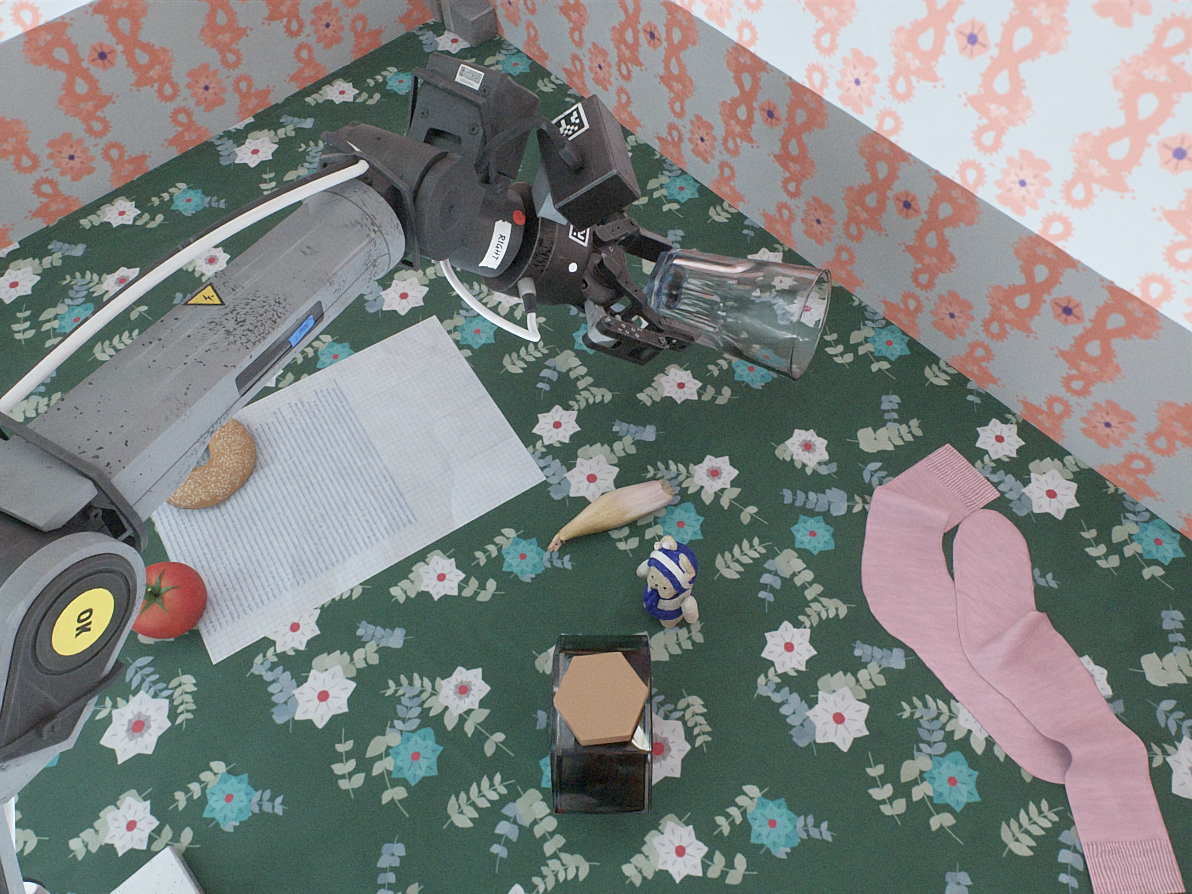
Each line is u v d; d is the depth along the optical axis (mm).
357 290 446
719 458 757
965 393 786
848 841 607
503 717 652
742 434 769
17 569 301
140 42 849
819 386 792
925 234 729
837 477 746
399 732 648
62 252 885
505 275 588
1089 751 613
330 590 703
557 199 530
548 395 792
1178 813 613
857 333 821
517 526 728
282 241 426
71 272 872
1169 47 505
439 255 490
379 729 649
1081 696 650
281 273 411
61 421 344
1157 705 649
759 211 875
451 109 514
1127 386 669
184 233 896
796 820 614
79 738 650
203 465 737
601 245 632
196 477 725
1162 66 514
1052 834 607
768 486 743
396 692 662
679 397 789
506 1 991
